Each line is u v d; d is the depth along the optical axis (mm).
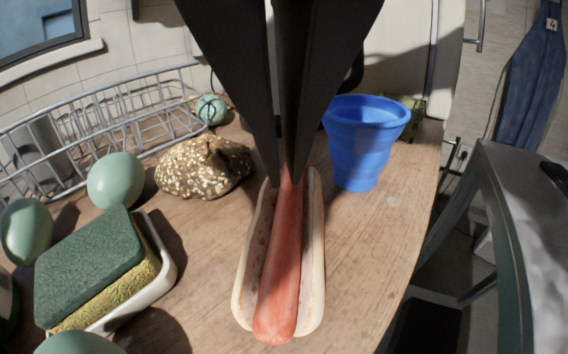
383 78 370
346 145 137
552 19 300
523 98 545
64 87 217
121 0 261
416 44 297
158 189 169
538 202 129
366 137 123
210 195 152
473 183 312
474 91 762
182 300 75
